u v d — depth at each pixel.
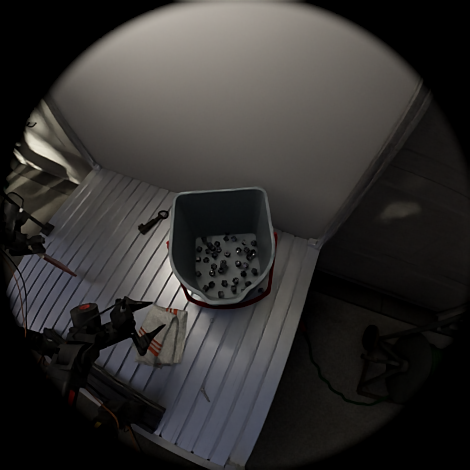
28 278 0.807
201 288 0.785
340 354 1.318
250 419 0.597
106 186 1.027
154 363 0.650
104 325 0.481
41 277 0.811
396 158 0.617
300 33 0.311
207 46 0.388
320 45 0.316
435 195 0.655
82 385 0.361
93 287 0.793
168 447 0.556
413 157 0.587
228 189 0.668
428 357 0.802
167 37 0.394
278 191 0.693
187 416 0.602
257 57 0.375
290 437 1.107
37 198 1.970
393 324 1.387
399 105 0.339
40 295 0.775
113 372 0.657
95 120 0.749
